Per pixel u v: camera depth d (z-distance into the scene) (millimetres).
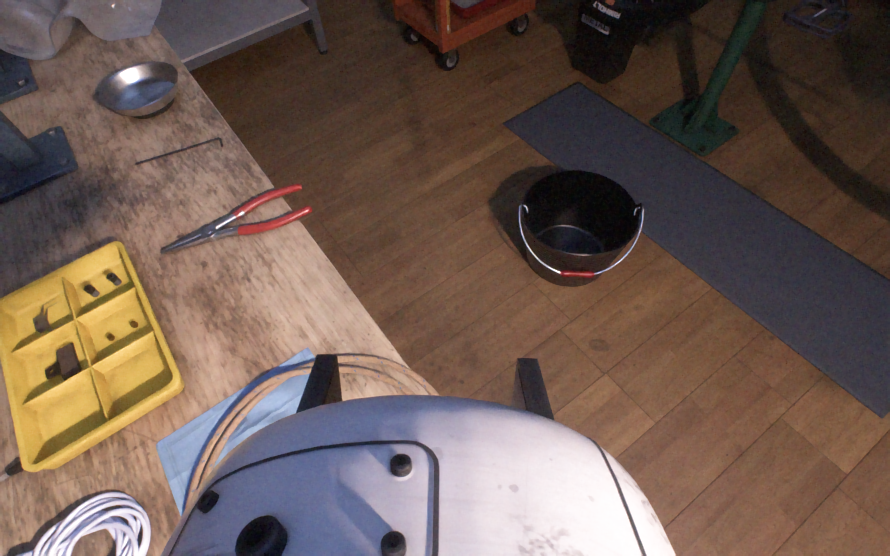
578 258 1316
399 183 1810
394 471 56
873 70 1952
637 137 1840
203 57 2001
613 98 1980
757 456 1203
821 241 1525
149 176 610
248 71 2285
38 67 770
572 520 55
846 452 1193
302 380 442
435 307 1506
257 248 532
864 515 1117
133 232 559
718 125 1835
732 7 2269
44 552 369
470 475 57
